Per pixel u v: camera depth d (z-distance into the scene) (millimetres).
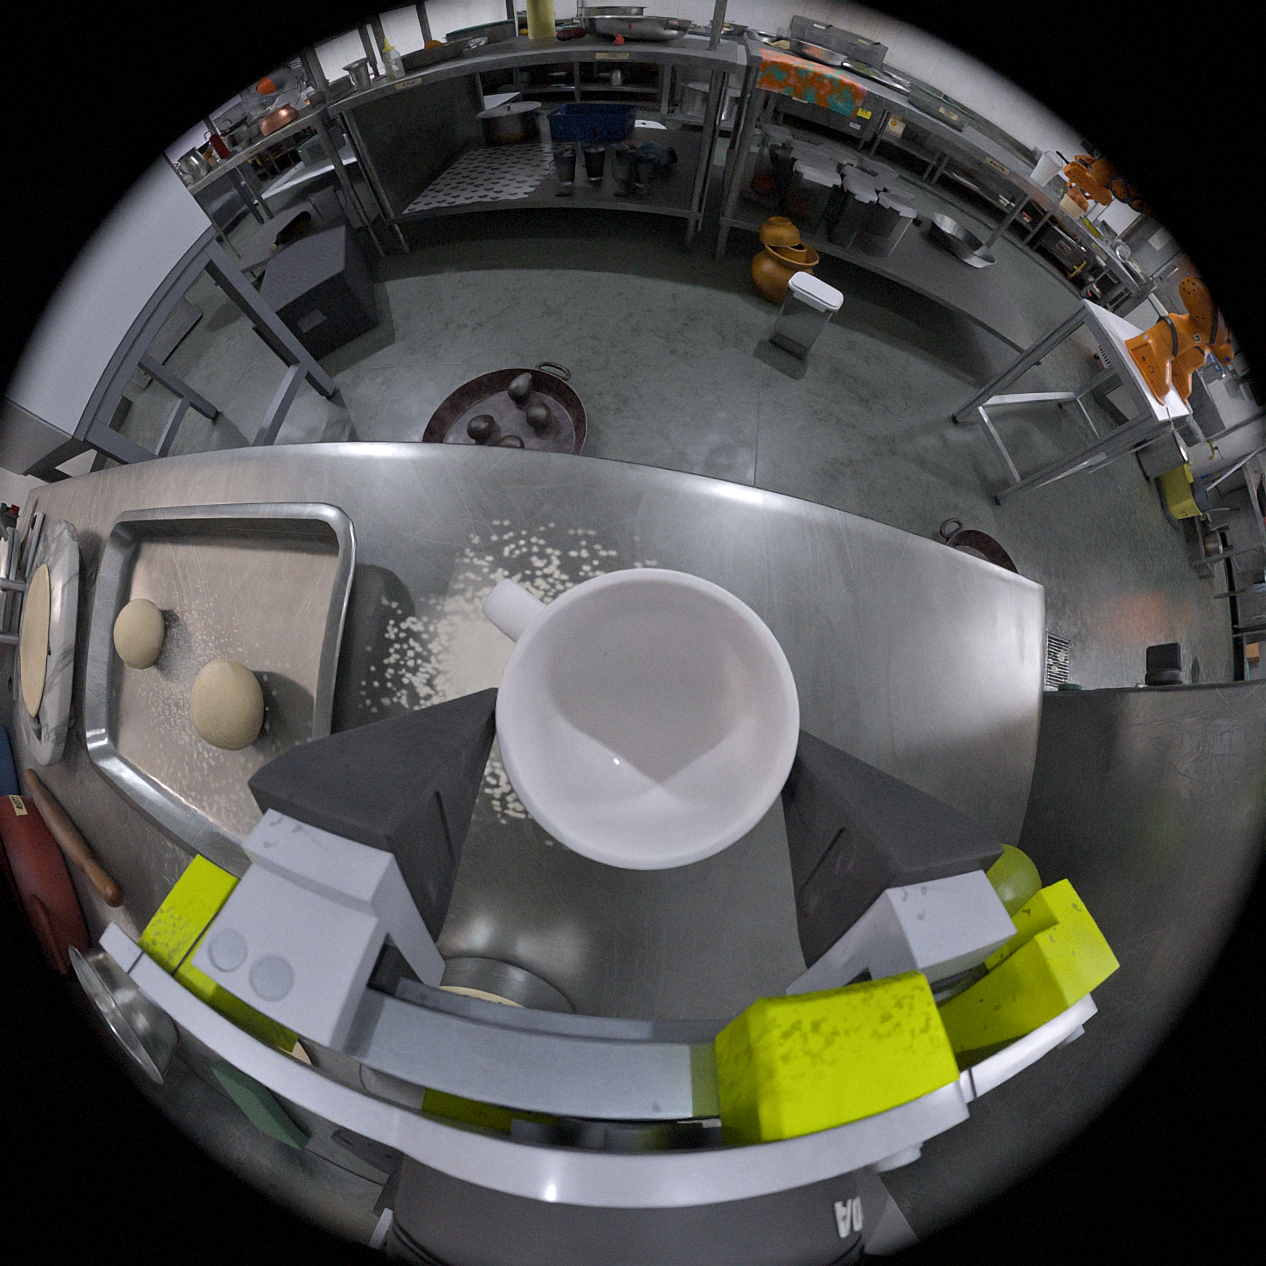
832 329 1195
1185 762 90
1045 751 222
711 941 161
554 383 1068
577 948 159
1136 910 89
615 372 1128
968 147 355
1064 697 212
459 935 157
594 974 157
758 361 1155
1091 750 175
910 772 173
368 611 173
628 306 1166
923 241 1076
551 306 1158
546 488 181
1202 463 911
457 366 1119
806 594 180
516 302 1158
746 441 1115
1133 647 1125
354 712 167
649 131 1116
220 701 132
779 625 178
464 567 176
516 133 1016
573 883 163
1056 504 1171
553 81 1388
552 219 1233
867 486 1117
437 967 56
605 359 1134
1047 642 1094
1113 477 1243
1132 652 1121
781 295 1116
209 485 177
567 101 1523
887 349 1200
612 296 1171
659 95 1407
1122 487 1244
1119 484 1243
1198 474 1015
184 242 264
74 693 149
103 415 297
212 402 1094
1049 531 1150
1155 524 1249
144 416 1085
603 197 997
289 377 868
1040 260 1584
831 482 1112
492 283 1170
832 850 66
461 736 73
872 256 1016
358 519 177
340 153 1129
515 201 987
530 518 180
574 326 1148
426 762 61
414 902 51
